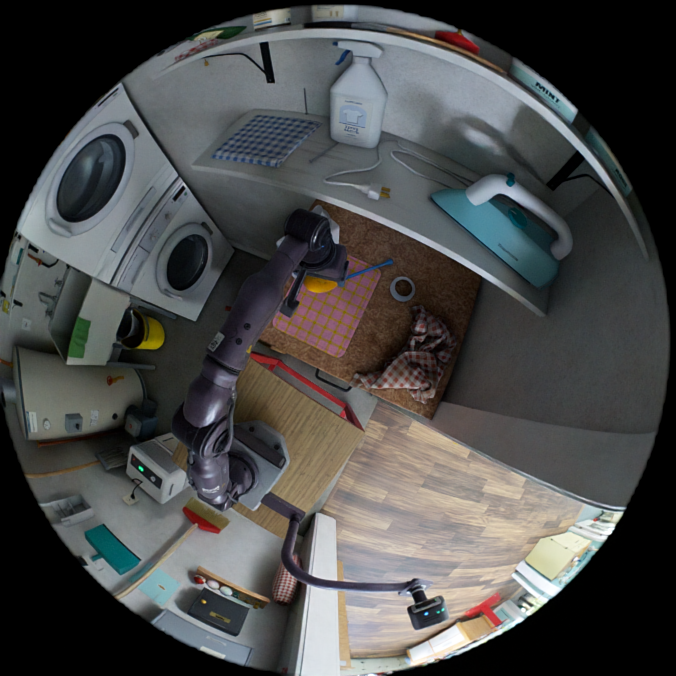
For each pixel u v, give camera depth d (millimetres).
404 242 741
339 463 768
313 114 428
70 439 760
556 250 288
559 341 308
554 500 1395
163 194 829
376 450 1513
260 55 233
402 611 1255
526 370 380
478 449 399
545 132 182
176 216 976
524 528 1370
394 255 734
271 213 1035
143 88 226
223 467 344
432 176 400
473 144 339
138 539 625
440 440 1519
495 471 1477
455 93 236
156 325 1522
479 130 295
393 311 710
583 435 175
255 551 1074
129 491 911
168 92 320
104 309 918
